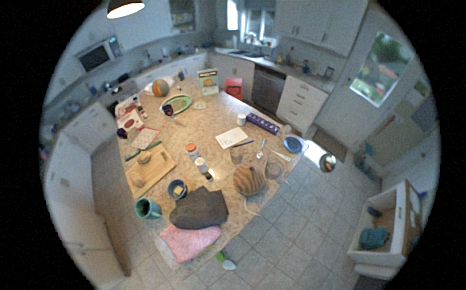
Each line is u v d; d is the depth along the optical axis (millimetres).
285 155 625
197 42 2335
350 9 529
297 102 1575
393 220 684
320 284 707
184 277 288
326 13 735
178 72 1066
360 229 918
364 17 566
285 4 939
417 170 684
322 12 758
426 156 580
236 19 1705
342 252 887
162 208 442
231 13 1546
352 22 619
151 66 1697
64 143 814
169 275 771
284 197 1352
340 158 1682
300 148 637
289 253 971
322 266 834
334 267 798
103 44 848
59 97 742
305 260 906
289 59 1671
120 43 1067
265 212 1252
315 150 1776
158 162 555
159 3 1030
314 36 1042
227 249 1010
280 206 1289
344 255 859
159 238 366
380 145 1306
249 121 769
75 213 540
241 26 1834
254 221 1193
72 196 670
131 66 1648
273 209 1271
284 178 549
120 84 1353
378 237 623
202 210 411
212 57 2235
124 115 768
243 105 871
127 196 1224
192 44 2291
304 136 1944
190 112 816
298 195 1362
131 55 1508
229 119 775
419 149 702
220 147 644
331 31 858
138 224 1045
